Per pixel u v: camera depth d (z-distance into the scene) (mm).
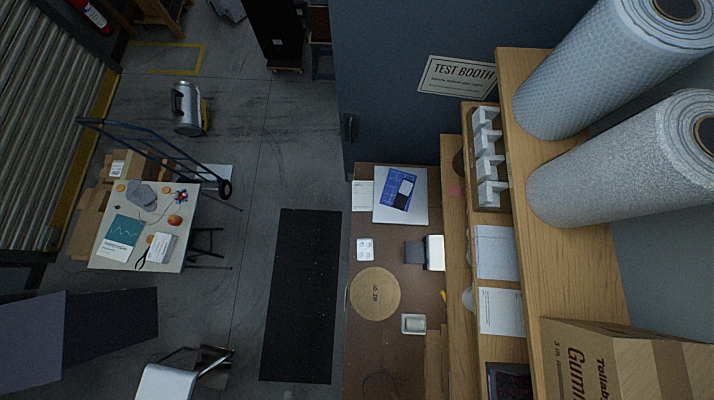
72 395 2075
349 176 2398
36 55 2161
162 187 1769
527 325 576
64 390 2084
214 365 2128
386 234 1539
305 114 2776
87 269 2335
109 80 2783
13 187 2055
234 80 2885
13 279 2122
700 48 399
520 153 679
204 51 2988
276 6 2218
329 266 2354
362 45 974
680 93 379
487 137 915
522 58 761
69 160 2442
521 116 678
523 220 631
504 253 836
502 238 849
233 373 2124
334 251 2391
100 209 2252
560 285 591
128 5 2942
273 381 2111
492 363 764
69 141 2443
